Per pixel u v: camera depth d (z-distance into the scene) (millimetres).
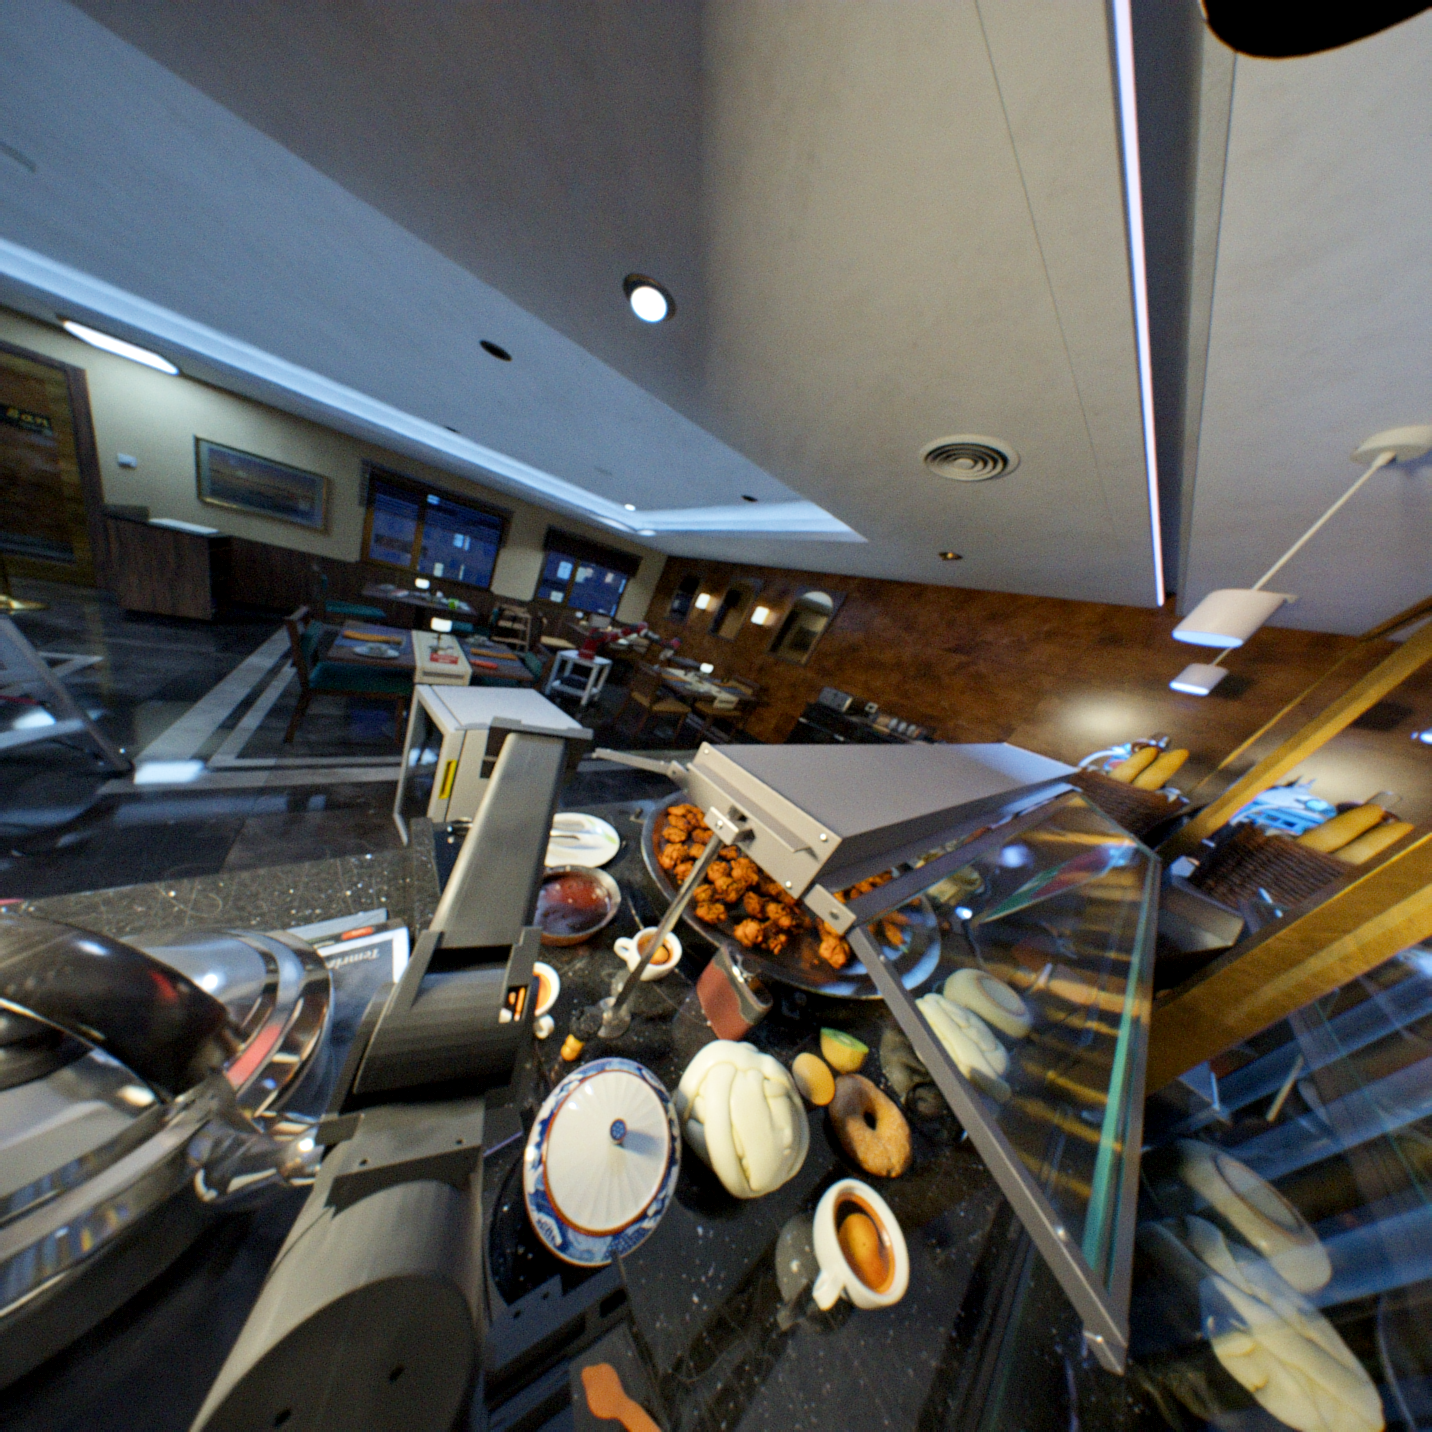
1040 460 1159
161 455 3259
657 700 3479
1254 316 611
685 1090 384
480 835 252
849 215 653
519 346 1711
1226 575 1497
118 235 1731
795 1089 394
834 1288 291
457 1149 146
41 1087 191
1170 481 1240
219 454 3399
